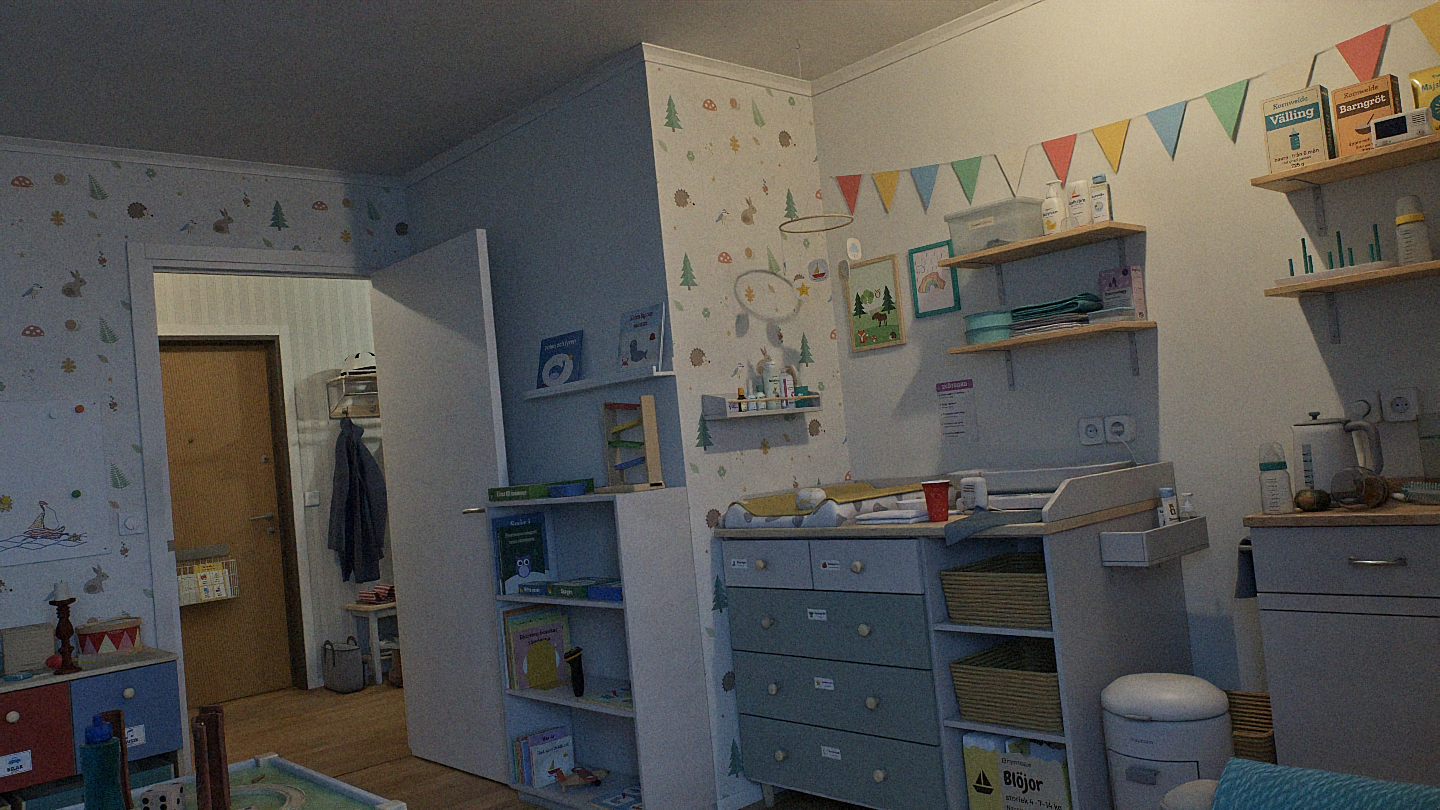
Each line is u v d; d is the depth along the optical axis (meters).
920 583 2.899
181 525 6.005
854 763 3.099
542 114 3.932
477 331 3.959
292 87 3.538
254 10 2.947
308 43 3.201
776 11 3.309
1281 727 2.480
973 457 3.588
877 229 3.843
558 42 3.382
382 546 6.469
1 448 3.648
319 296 6.525
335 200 4.543
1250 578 2.624
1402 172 2.640
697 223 3.590
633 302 3.604
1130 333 3.163
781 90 3.929
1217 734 2.411
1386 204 2.668
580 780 3.611
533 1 3.066
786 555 3.262
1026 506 3.029
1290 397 2.852
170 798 2.373
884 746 3.014
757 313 3.740
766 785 3.443
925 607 2.904
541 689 3.693
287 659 6.321
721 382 3.592
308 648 6.264
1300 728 2.449
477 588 4.043
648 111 3.502
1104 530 2.809
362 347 6.678
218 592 6.048
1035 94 3.361
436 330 4.187
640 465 3.616
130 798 2.488
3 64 3.136
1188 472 3.061
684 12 3.248
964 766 2.930
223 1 2.875
